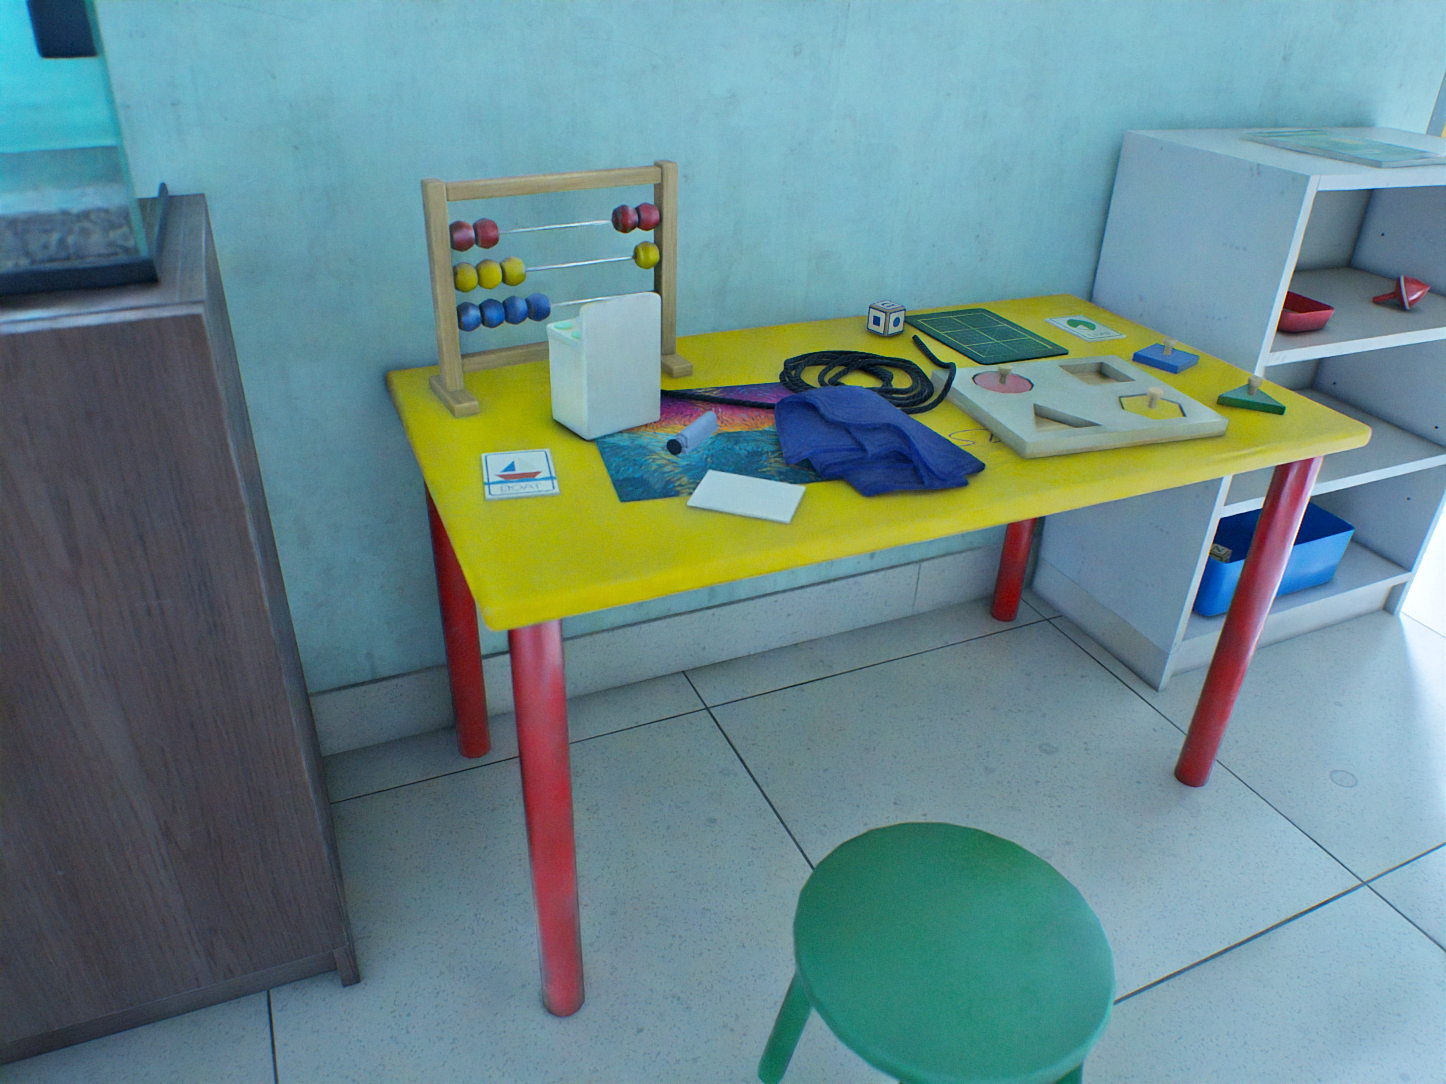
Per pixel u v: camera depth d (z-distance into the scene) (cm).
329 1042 99.0
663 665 150.3
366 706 132.9
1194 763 132.1
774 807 129.1
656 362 98.5
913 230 133.6
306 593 123.1
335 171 102.6
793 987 88.0
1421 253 155.3
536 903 95.1
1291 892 118.7
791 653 157.1
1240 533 175.3
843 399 99.3
